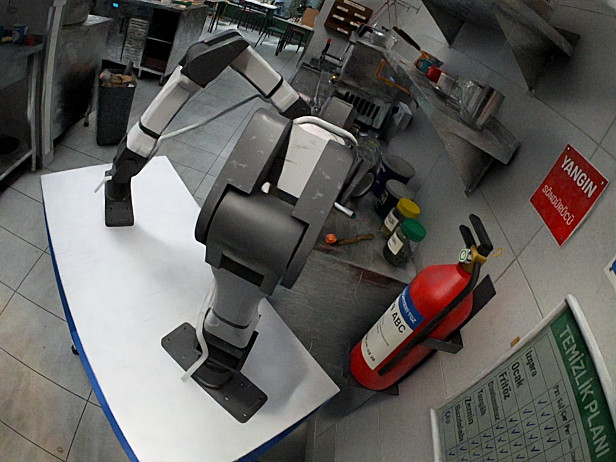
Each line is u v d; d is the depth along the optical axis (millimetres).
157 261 671
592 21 504
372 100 1756
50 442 845
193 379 522
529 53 657
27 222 1496
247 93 4045
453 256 898
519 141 727
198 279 685
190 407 483
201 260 725
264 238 263
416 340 692
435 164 1187
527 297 582
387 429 855
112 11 2748
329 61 1790
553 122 630
